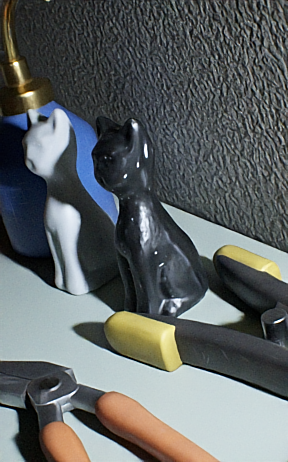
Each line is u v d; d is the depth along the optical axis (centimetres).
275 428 39.0
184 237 49.3
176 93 56.5
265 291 45.6
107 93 64.7
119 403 40.7
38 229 58.9
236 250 49.8
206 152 56.5
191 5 50.7
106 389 44.9
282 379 39.8
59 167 52.0
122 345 46.5
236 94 50.9
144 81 59.3
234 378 43.1
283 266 51.6
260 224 54.8
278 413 39.8
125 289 50.0
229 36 48.9
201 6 49.9
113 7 58.4
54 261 55.2
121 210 48.0
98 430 42.0
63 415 43.7
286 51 45.3
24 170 57.0
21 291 56.9
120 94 63.0
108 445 40.8
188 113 56.3
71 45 66.2
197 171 58.6
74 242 53.3
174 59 54.9
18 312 54.5
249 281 46.9
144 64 58.3
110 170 46.0
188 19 51.6
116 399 41.1
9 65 57.0
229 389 42.4
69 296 54.7
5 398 44.7
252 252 49.5
